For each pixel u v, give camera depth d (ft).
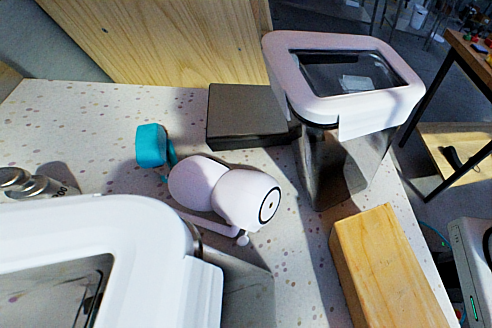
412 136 6.296
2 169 0.536
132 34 1.113
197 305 0.199
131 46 1.154
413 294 0.586
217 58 1.348
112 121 0.850
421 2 17.290
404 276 0.606
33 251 0.166
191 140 0.917
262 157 0.988
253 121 0.952
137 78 1.294
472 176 4.666
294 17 8.094
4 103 0.758
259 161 0.971
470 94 9.676
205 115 1.012
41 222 0.173
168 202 0.756
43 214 0.176
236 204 0.626
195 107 1.019
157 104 0.960
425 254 0.988
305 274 0.773
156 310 0.167
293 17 8.066
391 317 0.533
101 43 1.103
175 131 0.916
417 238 1.023
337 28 8.853
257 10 1.628
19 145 0.704
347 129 0.440
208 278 0.227
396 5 14.123
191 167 0.632
